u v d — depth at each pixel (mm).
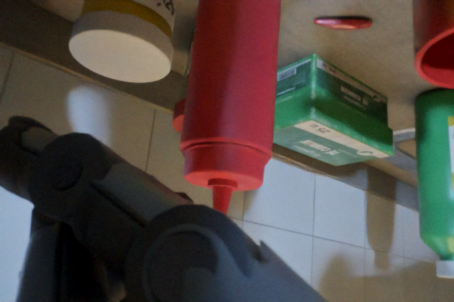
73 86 397
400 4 331
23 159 89
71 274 81
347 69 436
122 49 292
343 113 420
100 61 312
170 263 67
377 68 429
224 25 229
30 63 373
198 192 482
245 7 232
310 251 610
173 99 468
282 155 587
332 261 644
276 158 589
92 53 301
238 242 67
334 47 399
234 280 64
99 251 78
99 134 408
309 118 389
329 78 420
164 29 301
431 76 258
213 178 222
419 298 827
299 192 613
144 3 287
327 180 669
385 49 394
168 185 455
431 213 424
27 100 366
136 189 79
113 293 126
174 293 65
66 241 92
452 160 425
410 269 820
